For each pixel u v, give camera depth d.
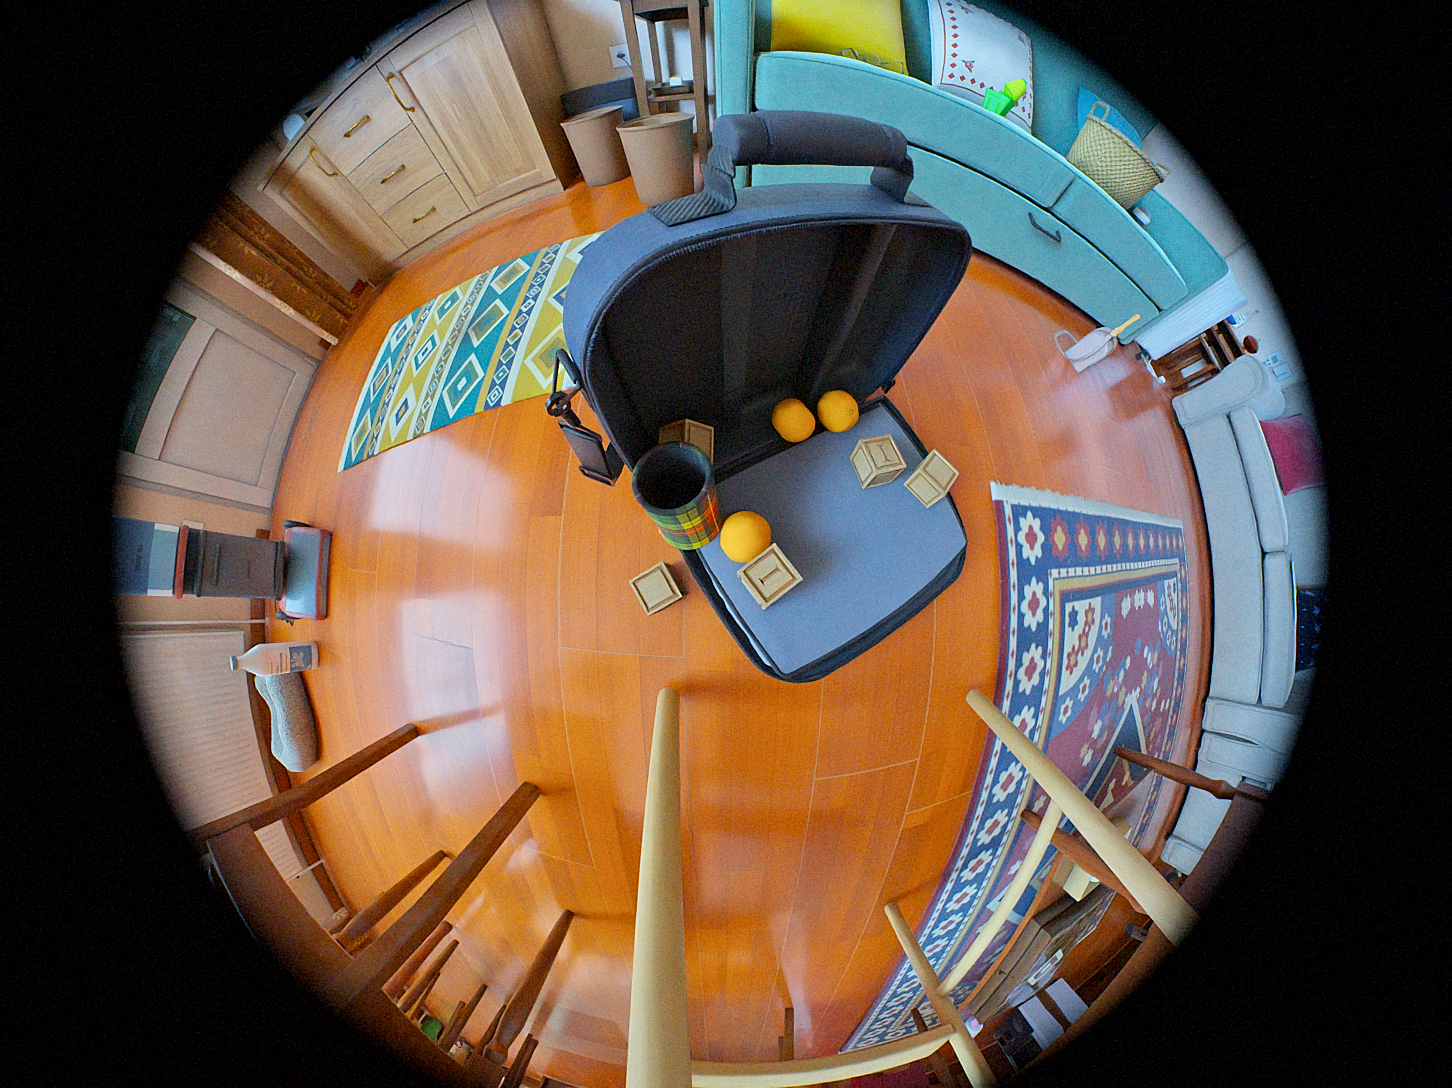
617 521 0.429
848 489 0.390
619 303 0.176
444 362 0.490
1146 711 0.313
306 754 0.296
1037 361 0.471
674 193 0.524
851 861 0.343
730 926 0.321
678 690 0.398
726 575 0.370
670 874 0.127
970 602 0.402
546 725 0.391
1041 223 0.281
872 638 0.367
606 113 0.333
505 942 0.284
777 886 0.339
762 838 0.359
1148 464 0.430
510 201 0.590
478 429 0.460
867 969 0.267
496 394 0.461
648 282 0.169
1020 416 0.446
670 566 0.416
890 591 0.352
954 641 0.395
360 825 0.321
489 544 0.430
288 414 0.495
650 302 0.188
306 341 0.467
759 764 0.380
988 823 0.324
